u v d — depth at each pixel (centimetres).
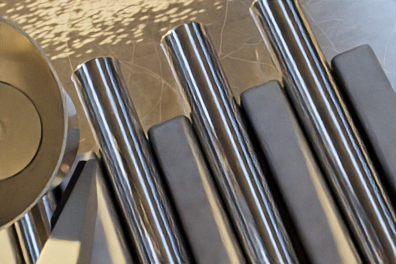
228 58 31.9
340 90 28.4
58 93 15.0
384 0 32.1
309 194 27.2
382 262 25.6
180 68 28.9
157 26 32.8
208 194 27.6
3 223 14.8
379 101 28.1
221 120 27.8
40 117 20.1
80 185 15.6
